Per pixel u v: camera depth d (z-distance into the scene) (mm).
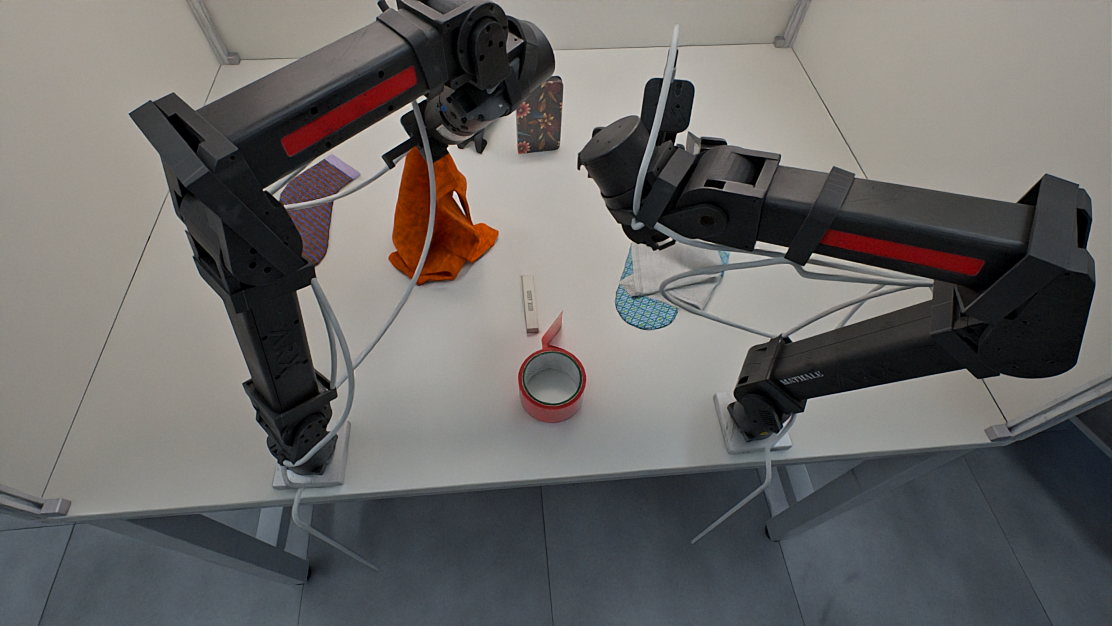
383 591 1317
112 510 665
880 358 496
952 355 450
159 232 908
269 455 706
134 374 765
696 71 1186
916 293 869
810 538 1403
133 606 1290
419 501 1435
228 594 1308
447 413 742
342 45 414
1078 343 373
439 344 801
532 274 875
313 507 1423
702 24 1200
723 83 1164
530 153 1032
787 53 1231
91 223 779
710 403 758
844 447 727
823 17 1117
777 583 1344
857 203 408
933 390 775
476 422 736
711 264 853
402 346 798
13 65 670
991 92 744
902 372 496
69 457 699
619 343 808
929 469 875
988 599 1334
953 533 1417
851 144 1051
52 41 730
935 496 1468
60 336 714
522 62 518
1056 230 354
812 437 733
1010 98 717
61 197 729
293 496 678
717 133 1074
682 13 1176
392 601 1306
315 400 579
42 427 679
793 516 1253
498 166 1011
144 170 900
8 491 608
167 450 707
